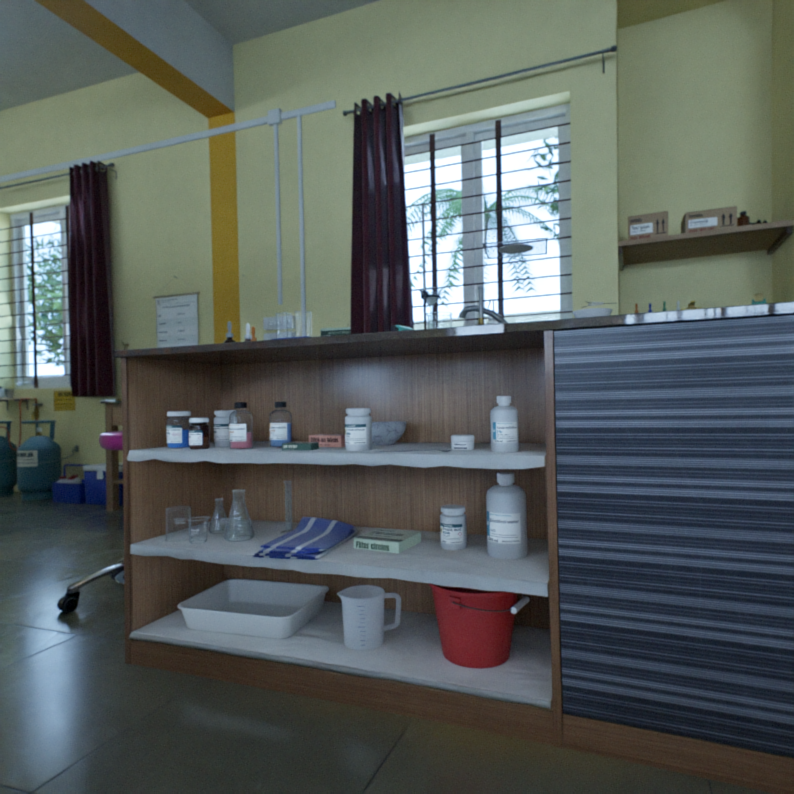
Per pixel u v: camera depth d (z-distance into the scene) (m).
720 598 1.128
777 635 1.095
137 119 4.885
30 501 4.827
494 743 1.260
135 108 4.892
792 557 1.084
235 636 1.636
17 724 1.393
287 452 1.495
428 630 1.648
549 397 1.243
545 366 1.246
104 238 4.864
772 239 3.455
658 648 1.169
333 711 1.402
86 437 5.135
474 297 3.978
